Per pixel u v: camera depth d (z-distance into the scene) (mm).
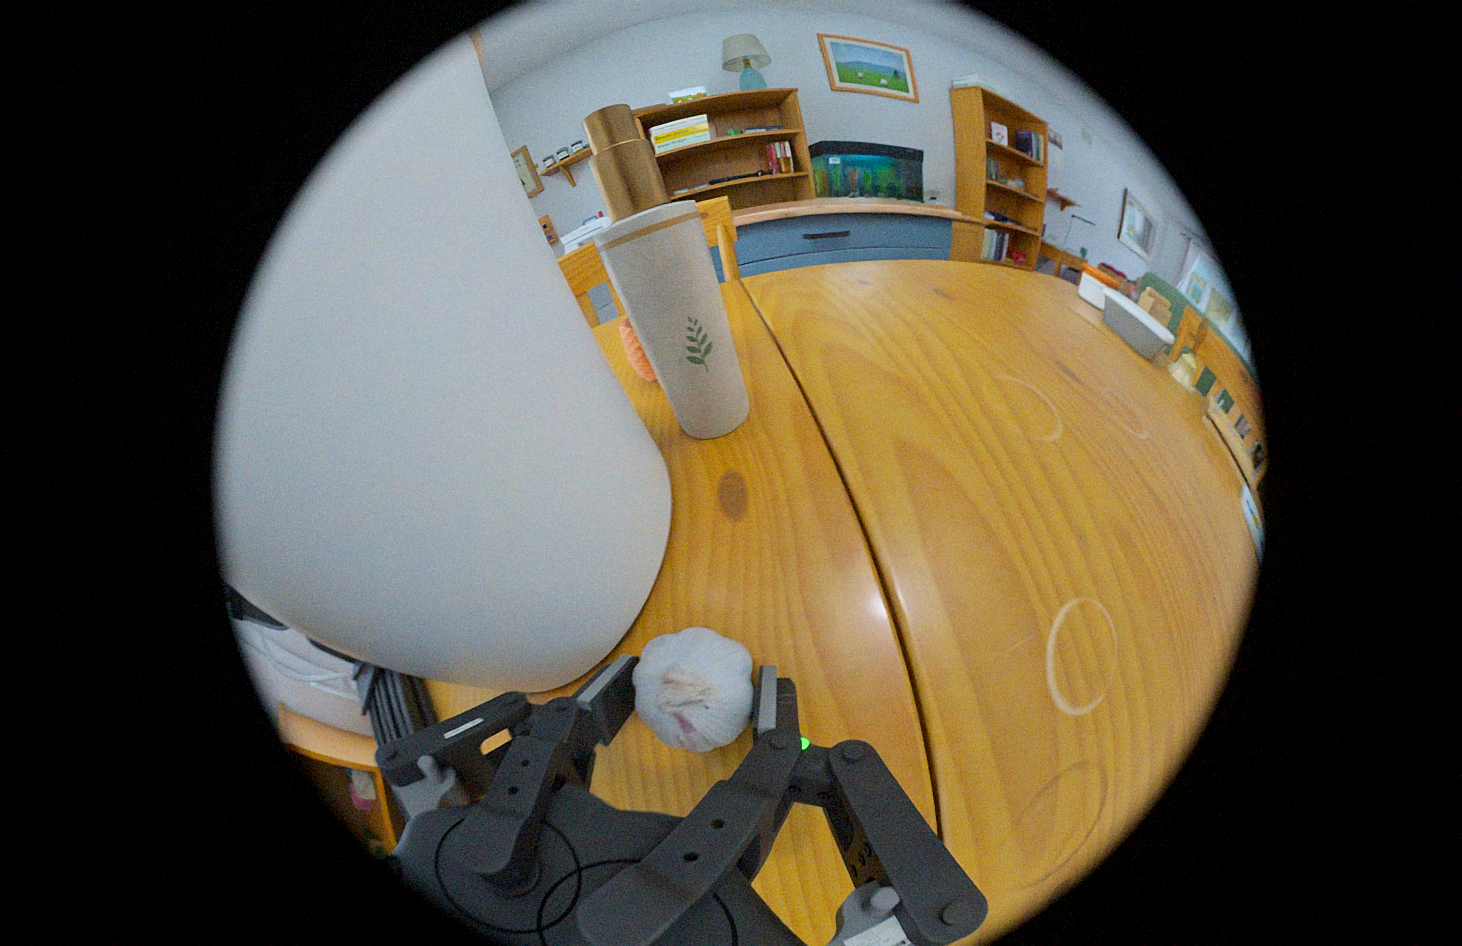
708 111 702
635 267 106
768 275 419
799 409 202
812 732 90
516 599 69
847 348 238
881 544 133
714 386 169
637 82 500
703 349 148
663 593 143
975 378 187
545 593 79
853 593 123
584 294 476
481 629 60
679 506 174
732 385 178
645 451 143
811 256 704
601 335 413
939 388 187
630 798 78
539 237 67
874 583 123
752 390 226
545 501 75
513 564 67
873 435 174
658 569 142
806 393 213
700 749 75
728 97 568
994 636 91
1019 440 144
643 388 267
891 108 634
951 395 181
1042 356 188
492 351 52
